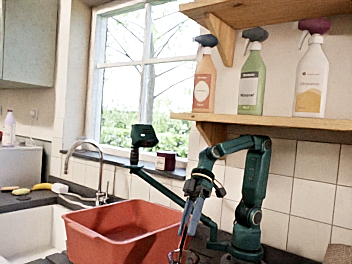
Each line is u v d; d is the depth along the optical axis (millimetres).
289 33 1013
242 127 1120
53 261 940
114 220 1118
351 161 892
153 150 4549
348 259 741
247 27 1094
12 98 2344
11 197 1599
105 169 1616
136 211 1202
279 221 1026
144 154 1658
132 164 986
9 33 1704
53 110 1962
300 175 983
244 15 981
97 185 1657
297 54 997
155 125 18237
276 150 1034
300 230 982
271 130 1051
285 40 1021
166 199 1344
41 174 2057
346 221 900
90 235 805
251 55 875
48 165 1999
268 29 1059
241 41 1124
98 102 2011
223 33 1060
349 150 895
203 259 1035
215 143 1090
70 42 1865
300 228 982
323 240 939
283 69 1025
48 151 2000
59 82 1917
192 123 1264
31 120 2149
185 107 18563
